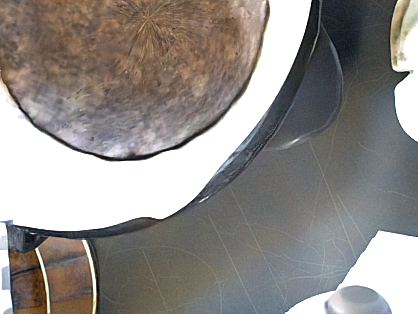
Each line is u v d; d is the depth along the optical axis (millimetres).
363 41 309
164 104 262
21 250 268
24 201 237
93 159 256
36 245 275
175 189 220
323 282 313
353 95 310
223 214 323
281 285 317
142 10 273
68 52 273
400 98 292
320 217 314
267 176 319
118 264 335
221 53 258
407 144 305
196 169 231
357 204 310
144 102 266
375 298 92
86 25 275
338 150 312
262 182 319
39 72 269
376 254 104
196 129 249
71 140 259
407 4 299
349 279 98
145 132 258
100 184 246
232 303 322
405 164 305
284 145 288
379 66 308
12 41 268
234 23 255
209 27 263
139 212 219
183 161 241
